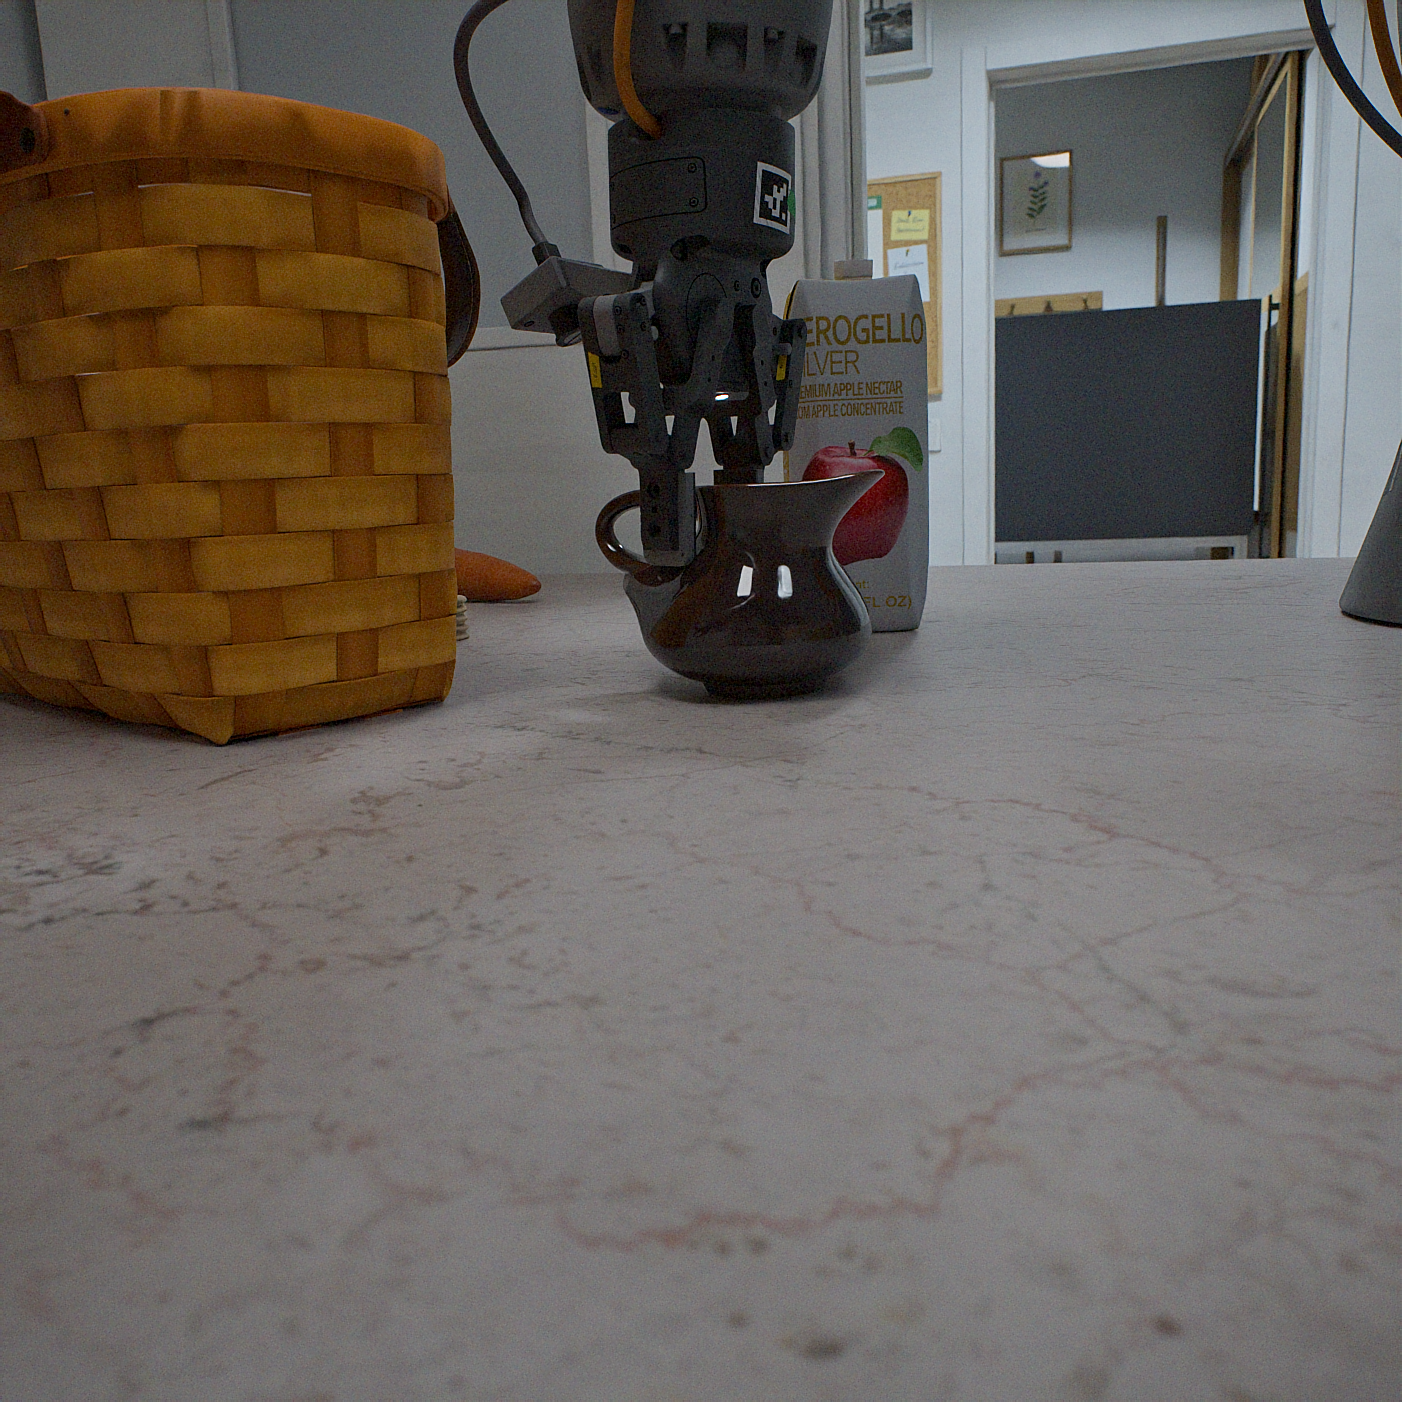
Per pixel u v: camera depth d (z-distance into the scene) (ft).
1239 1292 0.432
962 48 10.559
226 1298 0.452
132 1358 0.423
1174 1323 0.418
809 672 1.599
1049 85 18.170
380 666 1.573
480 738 1.454
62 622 1.571
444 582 1.639
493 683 1.863
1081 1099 0.568
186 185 1.323
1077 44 10.300
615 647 2.214
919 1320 0.424
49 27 4.330
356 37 4.233
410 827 1.079
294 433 1.417
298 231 1.390
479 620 2.775
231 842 1.057
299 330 1.403
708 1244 0.472
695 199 1.516
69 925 0.864
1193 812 1.021
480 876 0.934
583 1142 0.549
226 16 4.225
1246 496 13.221
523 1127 0.564
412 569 1.573
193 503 1.387
